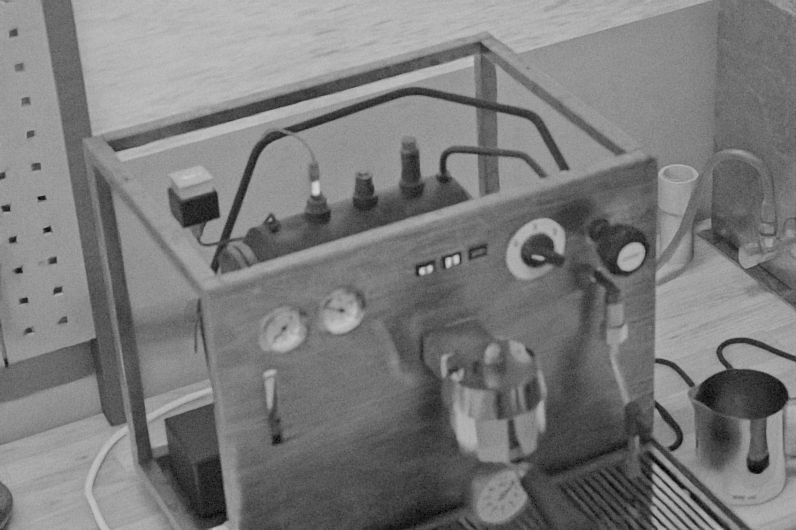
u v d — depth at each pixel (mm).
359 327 1719
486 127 2069
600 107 2399
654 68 2410
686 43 2415
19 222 2059
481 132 2076
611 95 2399
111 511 2098
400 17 2209
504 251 1754
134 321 2232
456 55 2010
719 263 2453
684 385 2236
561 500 1650
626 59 2384
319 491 1784
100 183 1889
